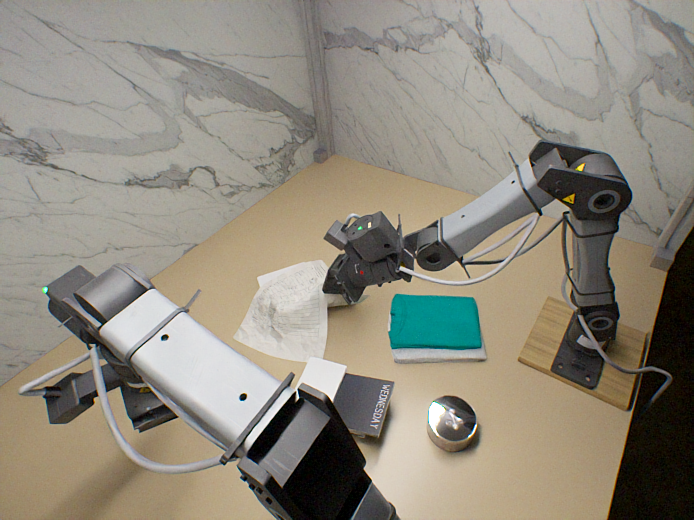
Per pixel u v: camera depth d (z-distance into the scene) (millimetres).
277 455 313
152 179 978
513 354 824
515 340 848
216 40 985
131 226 978
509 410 742
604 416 721
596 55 849
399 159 1317
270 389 332
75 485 709
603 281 654
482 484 658
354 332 895
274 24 1105
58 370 448
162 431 766
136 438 761
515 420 728
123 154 902
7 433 790
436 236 681
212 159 1098
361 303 954
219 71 1021
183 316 369
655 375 1560
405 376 808
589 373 752
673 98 817
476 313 872
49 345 922
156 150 960
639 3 764
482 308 915
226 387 333
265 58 1121
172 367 340
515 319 886
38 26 709
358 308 944
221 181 1149
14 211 776
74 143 817
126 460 733
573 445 690
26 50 708
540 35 886
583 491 640
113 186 909
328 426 353
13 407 830
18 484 719
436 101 1120
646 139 885
